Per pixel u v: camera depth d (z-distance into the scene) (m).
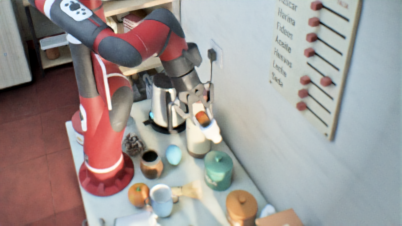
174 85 1.042
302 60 0.926
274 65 1.049
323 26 0.830
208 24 1.441
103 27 0.970
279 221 1.053
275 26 1.002
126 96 1.275
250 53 1.187
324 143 0.938
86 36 0.981
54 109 2.929
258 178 1.330
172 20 0.980
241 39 1.222
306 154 1.022
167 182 1.381
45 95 3.085
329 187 0.959
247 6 1.140
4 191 2.324
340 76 0.814
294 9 0.911
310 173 1.024
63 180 2.352
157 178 1.393
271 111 1.145
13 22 2.855
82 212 2.151
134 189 1.303
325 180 0.968
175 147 1.443
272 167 1.217
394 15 0.671
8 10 2.803
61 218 2.132
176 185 1.367
